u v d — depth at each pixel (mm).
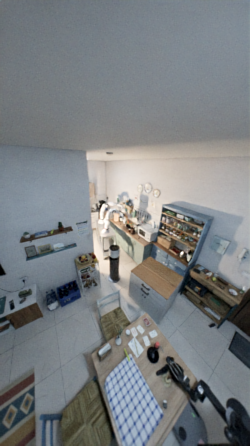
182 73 270
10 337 1821
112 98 387
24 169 1475
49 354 1675
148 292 2024
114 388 1001
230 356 1702
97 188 5114
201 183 2072
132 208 3940
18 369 1523
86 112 496
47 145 1334
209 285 2001
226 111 431
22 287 2040
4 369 1514
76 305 2335
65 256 2278
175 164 2399
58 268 2293
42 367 1554
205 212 2120
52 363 1595
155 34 190
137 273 2180
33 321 2042
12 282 1915
